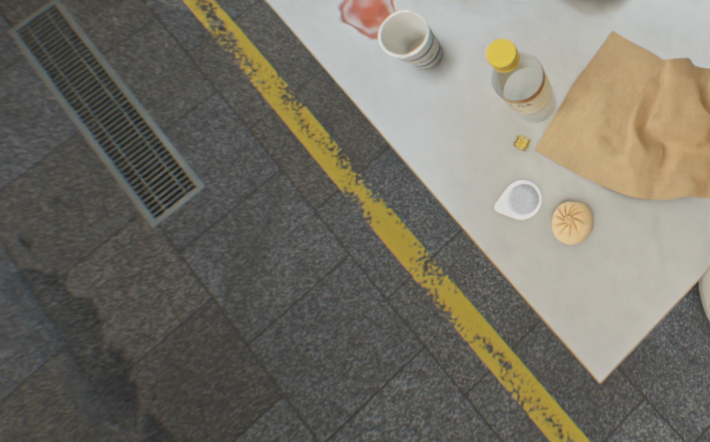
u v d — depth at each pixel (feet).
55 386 4.941
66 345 5.037
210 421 4.882
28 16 5.927
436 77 2.438
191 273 5.223
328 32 2.491
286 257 5.274
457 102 2.408
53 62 5.791
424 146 2.352
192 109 5.667
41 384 4.943
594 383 5.008
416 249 5.307
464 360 5.046
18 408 4.881
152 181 5.458
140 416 4.887
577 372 5.032
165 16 5.949
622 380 5.019
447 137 2.364
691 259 2.239
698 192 2.245
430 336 5.098
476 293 5.210
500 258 2.230
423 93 2.417
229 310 5.137
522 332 5.120
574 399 4.969
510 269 2.218
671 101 2.220
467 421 4.907
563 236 2.160
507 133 2.373
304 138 5.592
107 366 4.994
